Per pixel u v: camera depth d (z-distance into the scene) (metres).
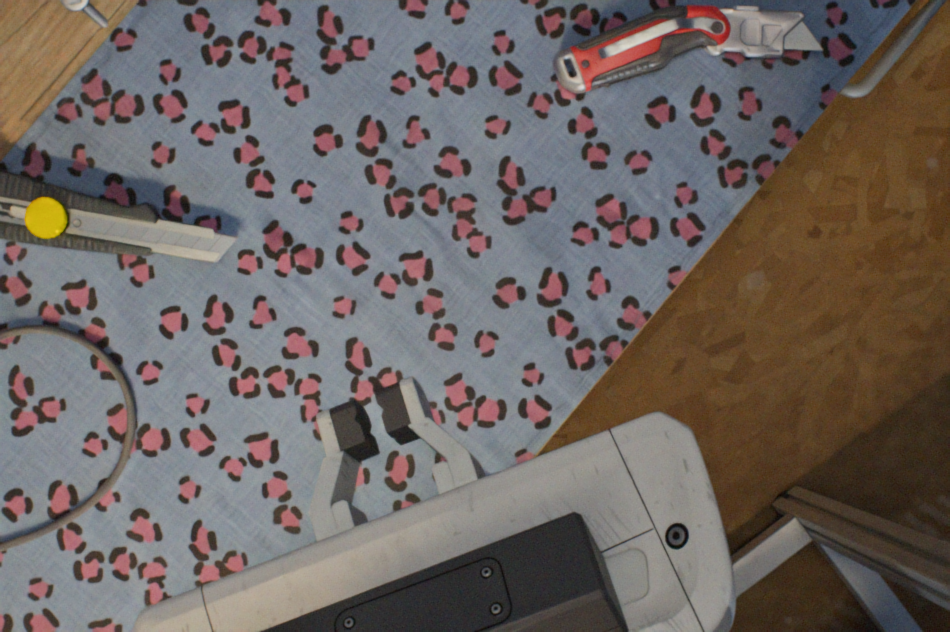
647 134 0.766
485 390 0.760
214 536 0.757
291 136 0.766
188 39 0.767
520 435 0.759
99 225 0.752
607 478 0.385
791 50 0.768
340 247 0.763
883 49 1.618
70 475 0.758
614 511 0.381
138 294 0.762
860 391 1.602
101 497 0.753
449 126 0.766
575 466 0.388
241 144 0.765
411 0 0.769
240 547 0.756
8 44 0.768
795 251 1.609
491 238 0.764
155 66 0.767
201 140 0.765
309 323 0.761
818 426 1.601
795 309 1.606
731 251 1.608
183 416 0.759
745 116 0.767
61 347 0.760
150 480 0.758
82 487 0.757
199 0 0.768
